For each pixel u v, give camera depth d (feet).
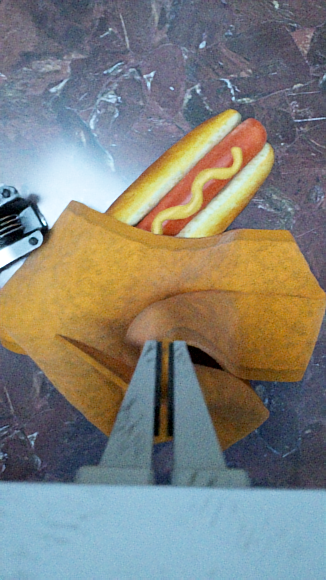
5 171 1.017
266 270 1.060
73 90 1.000
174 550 0.309
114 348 0.987
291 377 1.063
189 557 0.305
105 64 0.996
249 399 0.922
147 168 0.953
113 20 0.984
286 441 1.132
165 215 0.883
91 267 0.890
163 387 0.573
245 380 1.084
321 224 1.063
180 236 0.912
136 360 0.927
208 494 0.341
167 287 0.950
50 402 1.094
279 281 1.059
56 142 1.013
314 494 0.342
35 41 0.984
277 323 1.052
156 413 0.511
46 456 1.112
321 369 1.111
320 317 1.048
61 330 0.927
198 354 1.048
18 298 0.961
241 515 0.329
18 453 1.108
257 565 0.302
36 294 0.940
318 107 1.027
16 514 0.327
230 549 0.310
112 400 1.059
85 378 1.016
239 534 0.318
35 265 0.967
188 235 0.907
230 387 0.824
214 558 0.305
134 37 0.991
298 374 1.066
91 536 0.315
